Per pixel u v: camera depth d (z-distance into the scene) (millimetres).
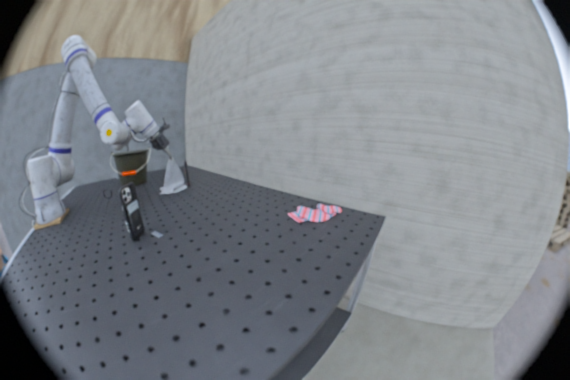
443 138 552
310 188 1034
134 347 96
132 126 582
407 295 714
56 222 254
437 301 588
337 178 916
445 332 471
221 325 191
